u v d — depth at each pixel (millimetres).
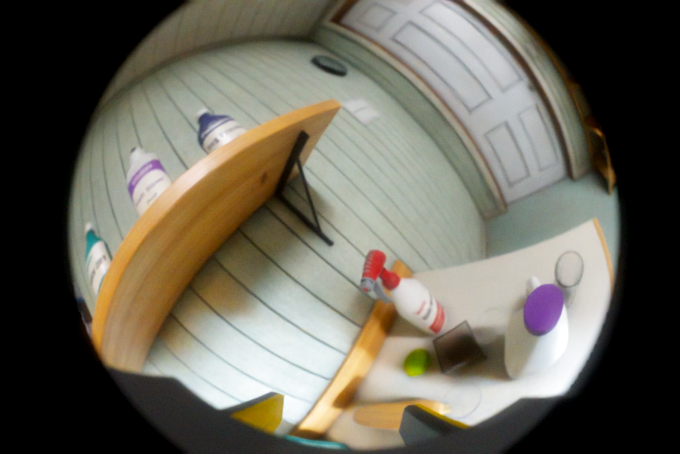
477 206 1398
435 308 319
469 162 1179
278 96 530
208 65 376
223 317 277
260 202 364
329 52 976
